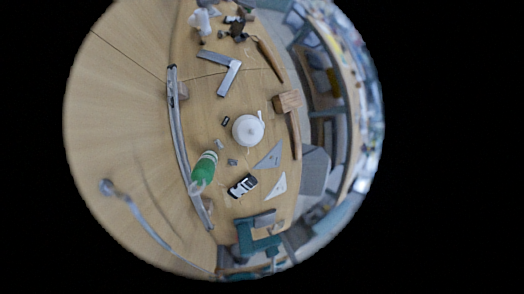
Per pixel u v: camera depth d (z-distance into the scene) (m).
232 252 0.329
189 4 0.393
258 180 0.347
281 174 0.346
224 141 0.354
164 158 0.259
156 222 0.115
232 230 0.334
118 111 0.123
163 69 0.319
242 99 0.359
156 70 0.270
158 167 0.218
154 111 0.255
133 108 0.168
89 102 0.054
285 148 0.350
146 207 0.117
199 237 0.227
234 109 0.358
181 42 0.374
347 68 0.423
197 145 0.355
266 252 0.126
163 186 0.208
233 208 0.342
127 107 0.149
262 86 0.360
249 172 0.349
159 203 0.162
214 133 0.356
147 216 0.104
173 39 0.376
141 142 0.180
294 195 0.338
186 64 0.367
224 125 0.350
